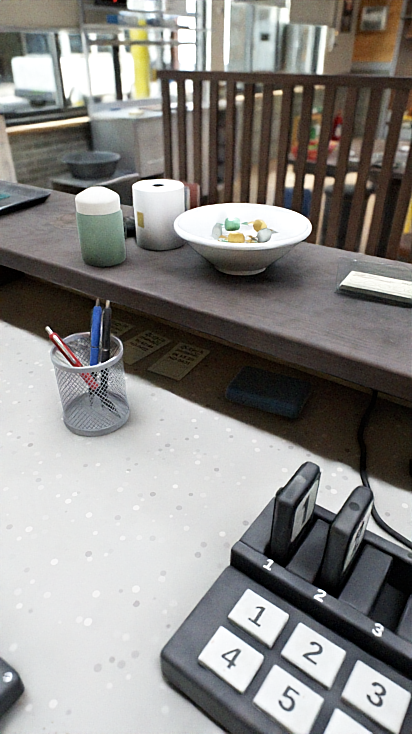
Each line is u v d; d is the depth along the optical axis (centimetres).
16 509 48.9
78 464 54.1
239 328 50.8
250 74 201.0
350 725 29.8
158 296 55.7
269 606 36.1
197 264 63.6
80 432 57.8
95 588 41.7
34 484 51.6
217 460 54.7
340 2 689.9
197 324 53.9
